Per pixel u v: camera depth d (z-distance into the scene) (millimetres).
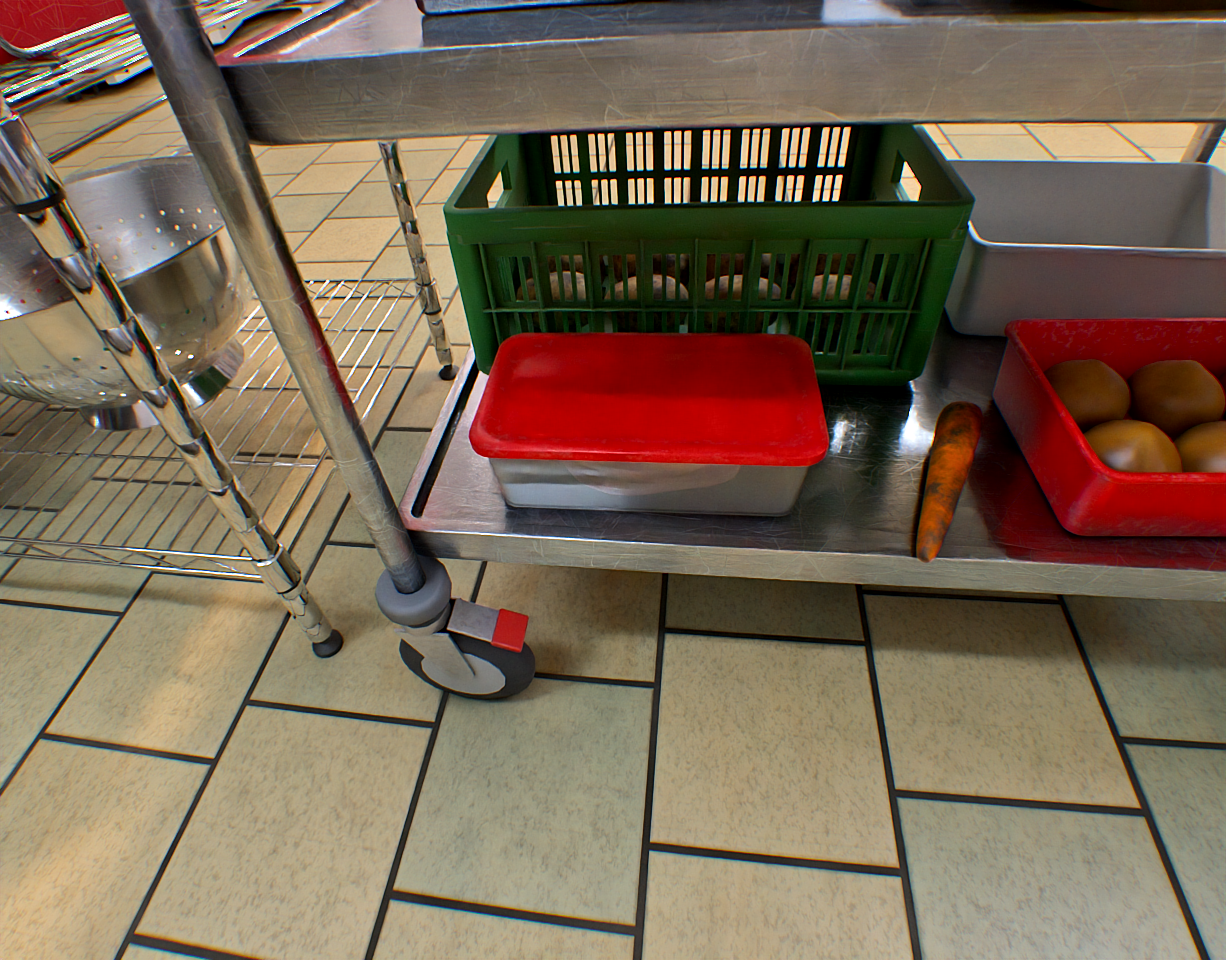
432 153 1741
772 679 631
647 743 597
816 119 266
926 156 539
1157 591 437
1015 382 516
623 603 706
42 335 554
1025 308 596
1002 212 711
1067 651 623
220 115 276
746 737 593
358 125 291
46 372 584
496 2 345
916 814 535
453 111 282
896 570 457
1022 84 245
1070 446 441
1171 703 579
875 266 688
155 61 258
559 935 495
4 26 390
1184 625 631
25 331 546
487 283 550
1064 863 499
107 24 453
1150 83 238
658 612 695
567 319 575
